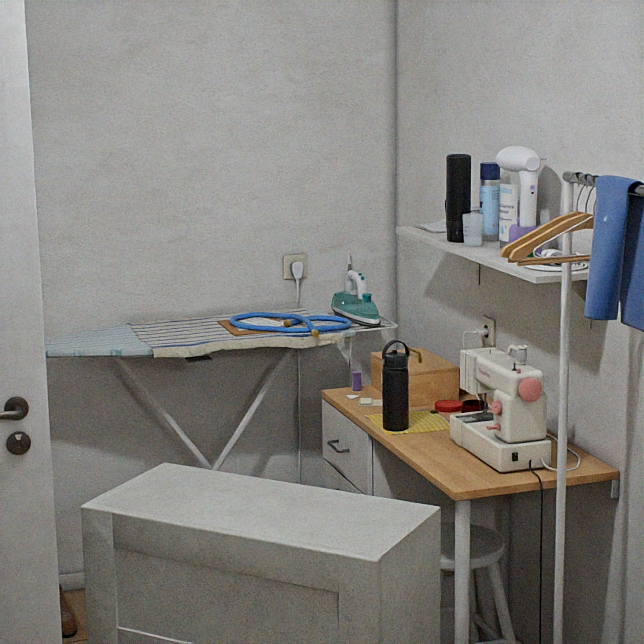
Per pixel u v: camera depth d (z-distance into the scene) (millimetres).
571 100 3417
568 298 3106
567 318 3116
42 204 4240
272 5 4349
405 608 2931
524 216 3441
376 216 4610
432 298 4383
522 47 3646
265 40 4364
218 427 4578
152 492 3194
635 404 3243
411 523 2969
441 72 4168
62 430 4406
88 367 4392
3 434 2883
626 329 3254
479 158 3959
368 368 4714
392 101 4546
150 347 4021
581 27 3340
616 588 3403
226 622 2988
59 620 3007
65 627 4150
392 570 2848
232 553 2935
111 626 3141
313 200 4525
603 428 3398
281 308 4566
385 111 4545
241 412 4594
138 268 4379
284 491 3187
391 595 2855
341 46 4450
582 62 3349
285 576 2881
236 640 2985
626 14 3140
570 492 3593
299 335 4140
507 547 3984
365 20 4459
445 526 3809
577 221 2988
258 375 4587
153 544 3034
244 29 4335
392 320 4707
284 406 4641
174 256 4410
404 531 2923
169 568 3034
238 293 4506
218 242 4448
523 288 3757
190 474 3320
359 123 4523
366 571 2783
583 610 3578
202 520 3007
